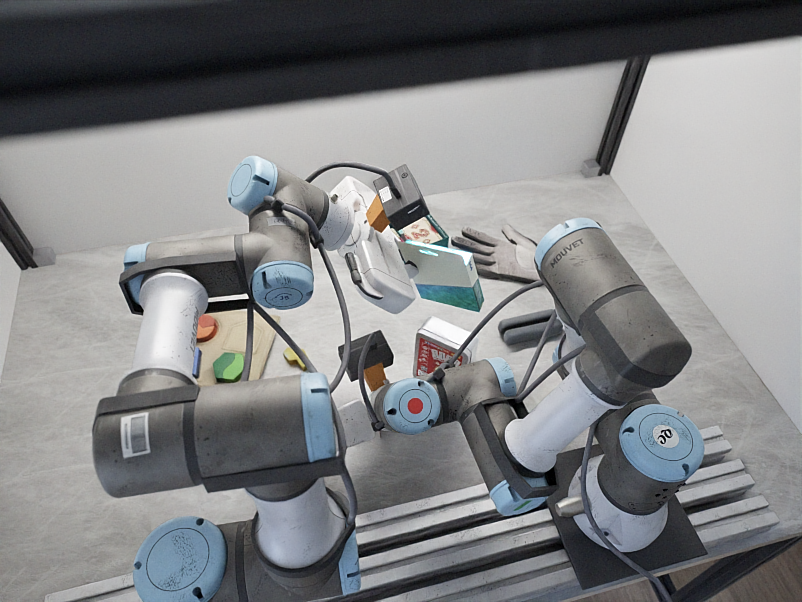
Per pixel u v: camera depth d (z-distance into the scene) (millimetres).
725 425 984
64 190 1094
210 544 607
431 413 679
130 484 441
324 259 648
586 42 169
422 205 712
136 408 449
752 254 1005
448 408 703
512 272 1161
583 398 573
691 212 1134
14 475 911
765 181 951
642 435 692
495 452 651
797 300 934
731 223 1039
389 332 1090
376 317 1111
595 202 1322
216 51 151
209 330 1047
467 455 943
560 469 882
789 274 939
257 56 155
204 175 1144
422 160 1250
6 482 904
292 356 1034
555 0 157
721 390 1026
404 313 1118
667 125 1154
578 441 961
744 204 1002
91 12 132
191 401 455
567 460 891
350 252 720
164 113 153
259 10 140
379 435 962
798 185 893
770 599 1616
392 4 147
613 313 539
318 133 1138
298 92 158
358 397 1005
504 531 831
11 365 1033
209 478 451
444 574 825
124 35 137
